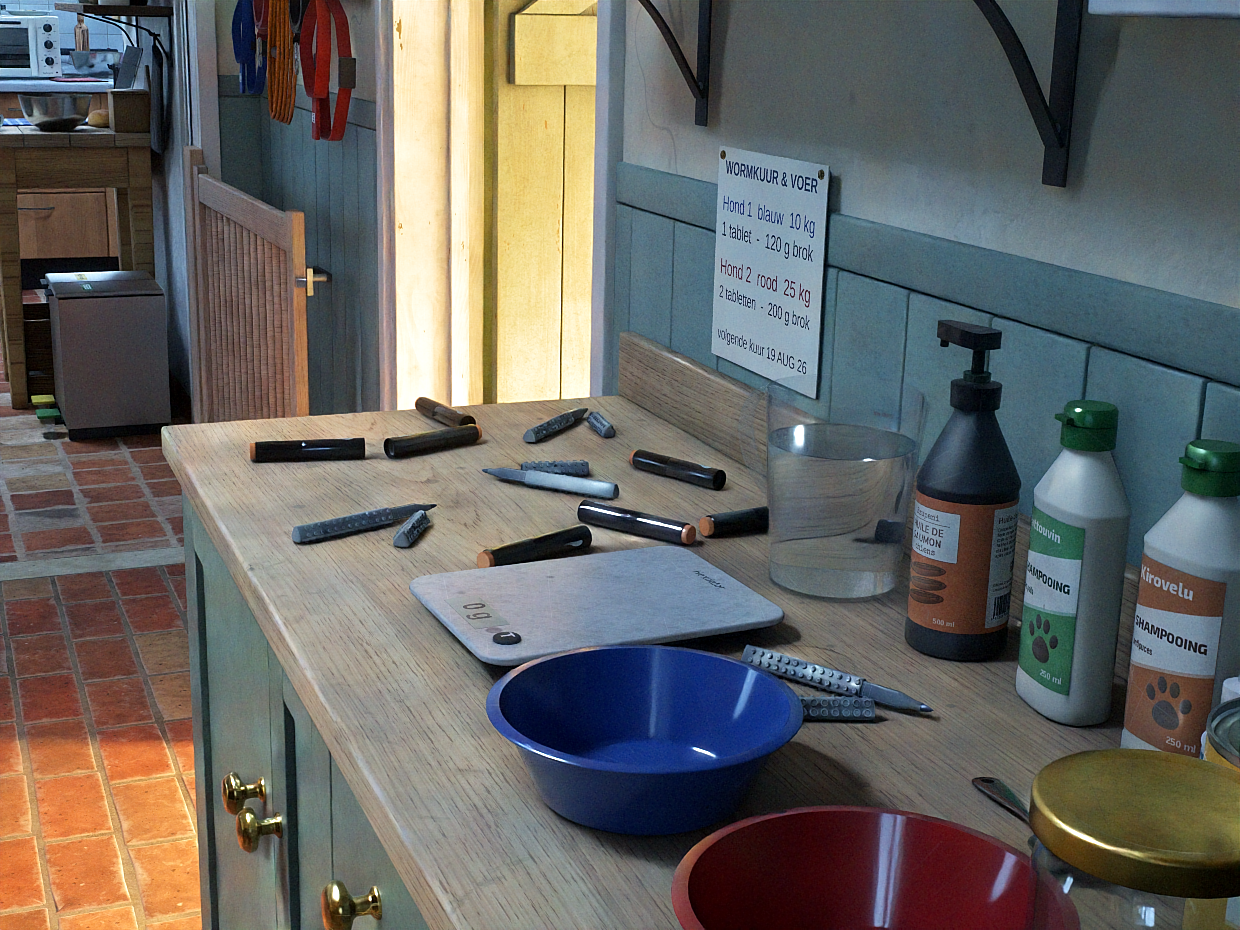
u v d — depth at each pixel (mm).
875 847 776
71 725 3017
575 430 1676
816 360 1448
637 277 1810
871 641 1132
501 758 942
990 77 1206
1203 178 1012
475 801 891
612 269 1870
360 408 3045
